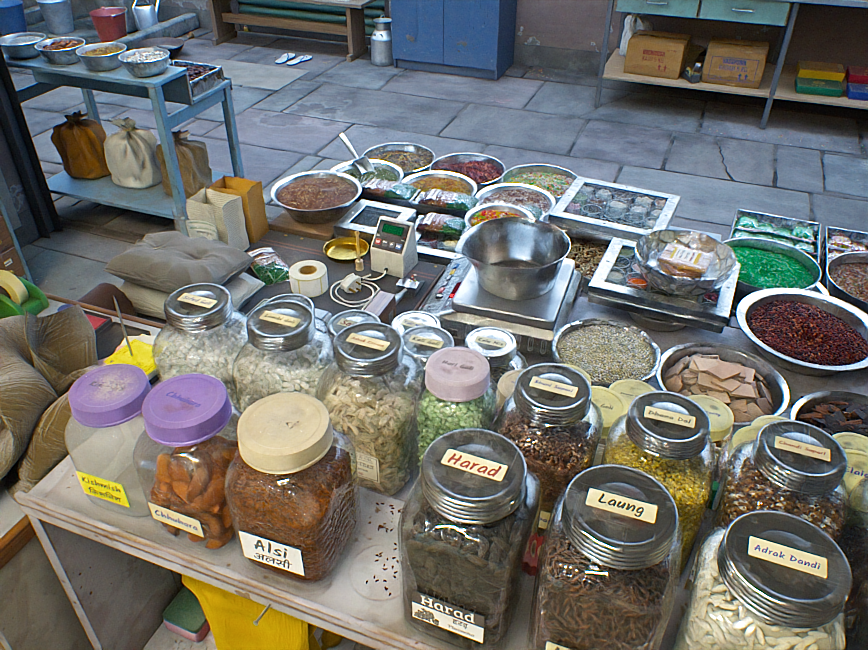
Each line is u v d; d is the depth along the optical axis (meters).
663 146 4.501
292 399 0.680
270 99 5.184
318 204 2.014
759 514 0.548
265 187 4.060
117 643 0.999
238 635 0.835
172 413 0.675
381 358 0.843
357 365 0.839
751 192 3.990
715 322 1.563
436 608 0.629
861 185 4.052
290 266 1.878
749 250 1.904
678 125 4.773
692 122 4.816
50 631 0.926
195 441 0.672
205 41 6.363
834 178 4.125
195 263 1.609
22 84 5.458
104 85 3.385
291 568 0.691
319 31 5.977
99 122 3.909
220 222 1.850
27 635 0.889
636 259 1.634
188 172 3.450
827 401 1.408
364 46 6.025
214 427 0.680
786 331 1.587
